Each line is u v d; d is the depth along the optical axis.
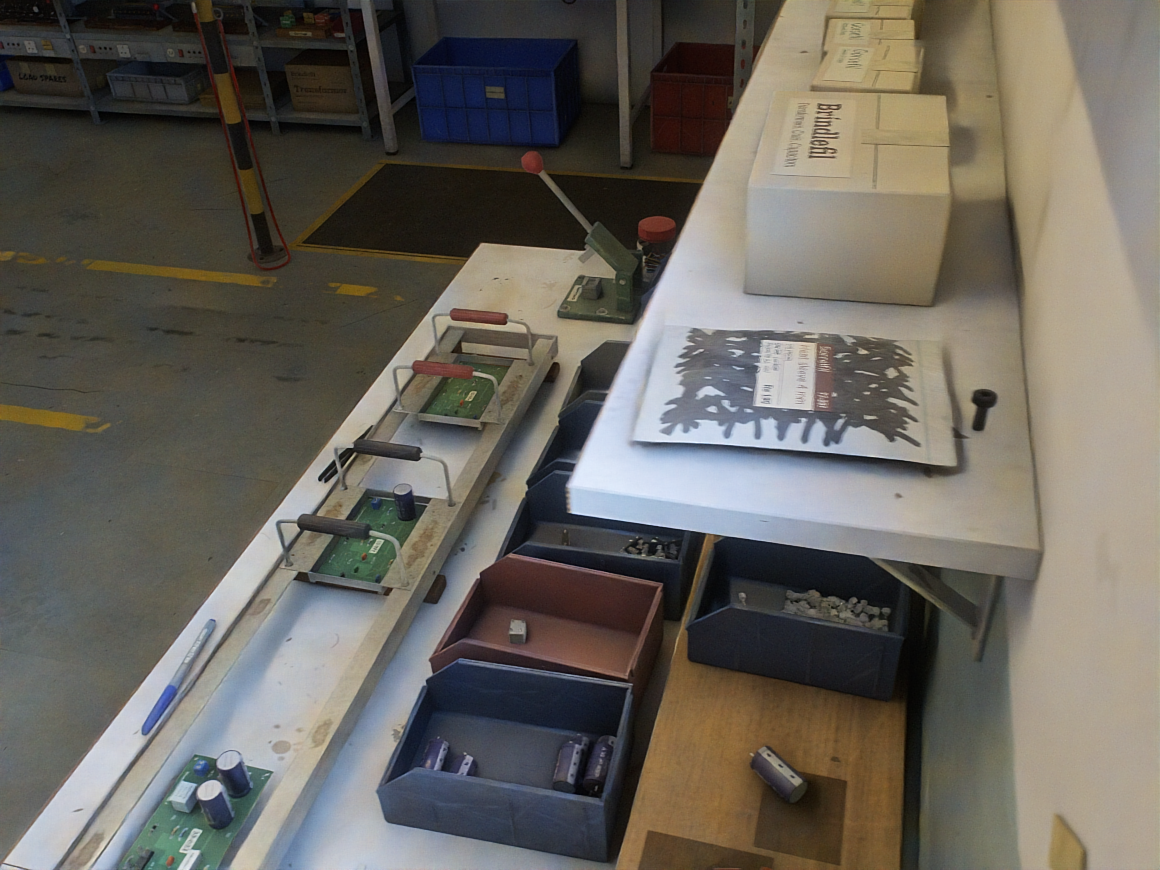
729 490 0.488
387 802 0.902
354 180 4.147
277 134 4.588
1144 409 0.322
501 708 0.988
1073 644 0.374
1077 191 0.476
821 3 1.130
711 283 0.648
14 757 1.990
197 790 0.872
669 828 0.756
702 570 0.966
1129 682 0.302
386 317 3.261
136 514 2.550
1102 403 0.376
